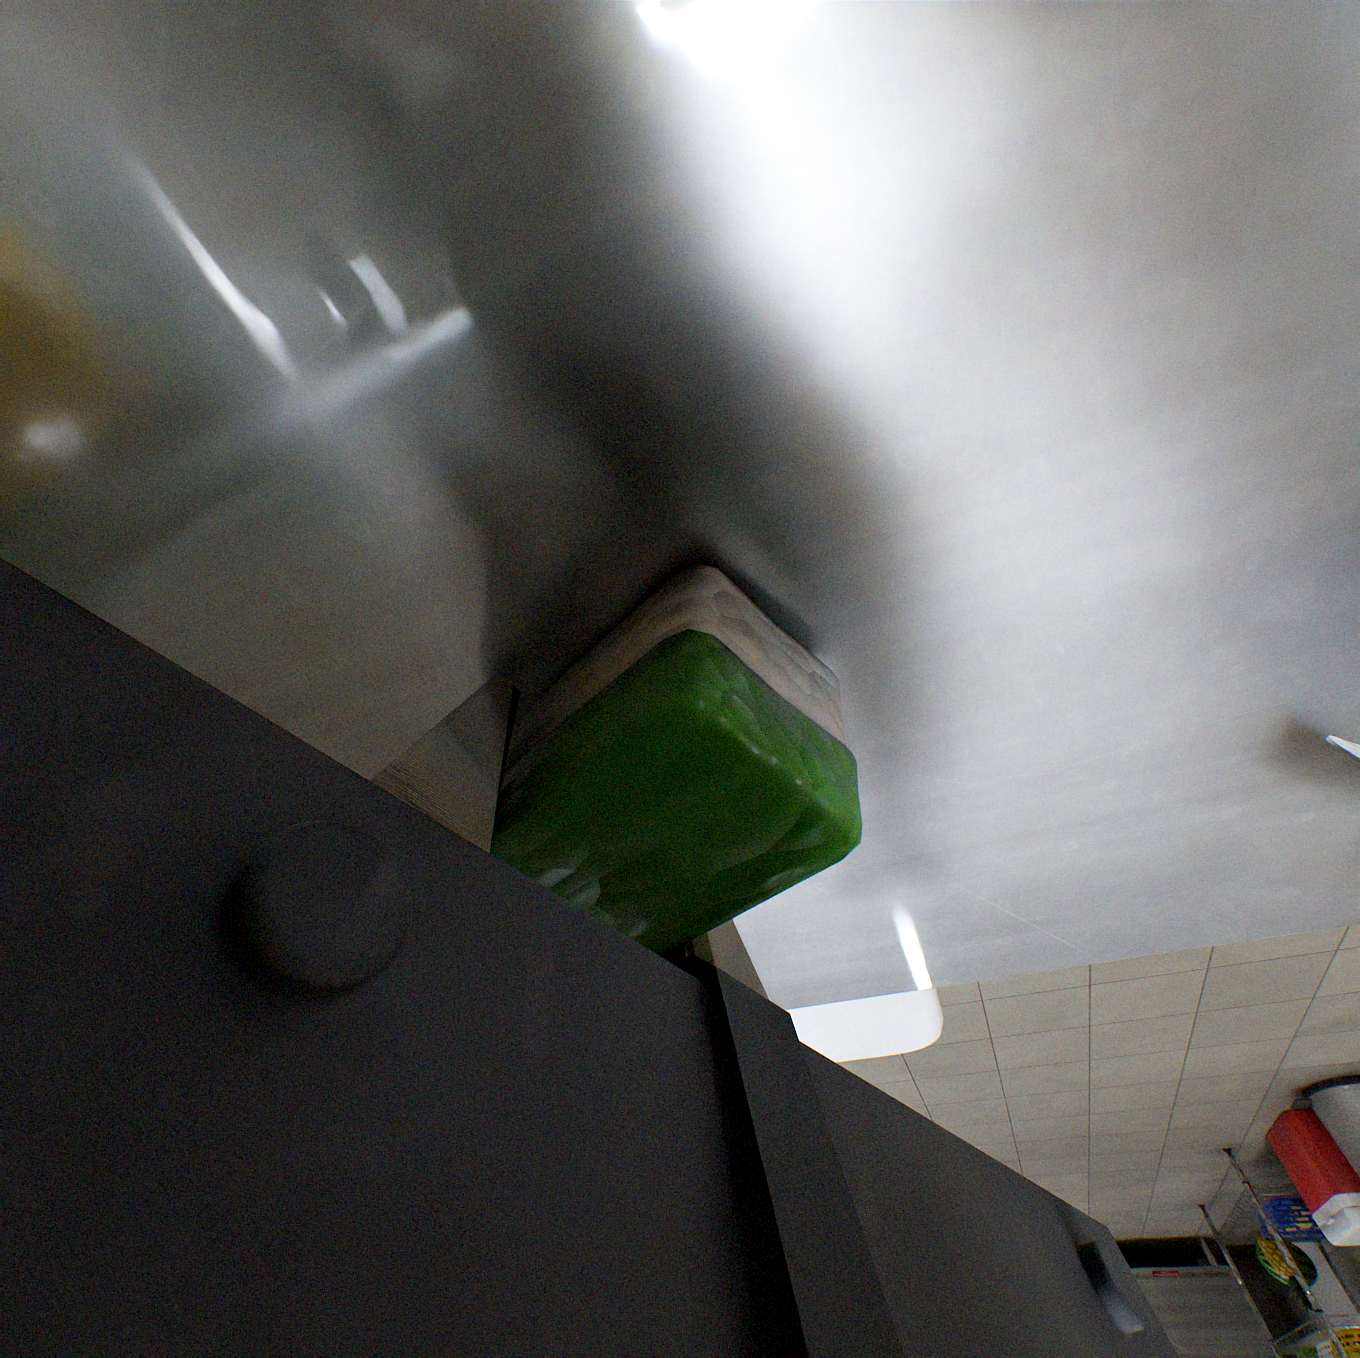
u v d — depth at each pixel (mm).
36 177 61
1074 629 91
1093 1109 2413
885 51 54
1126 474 76
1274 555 82
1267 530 80
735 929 98
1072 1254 56
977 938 146
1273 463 75
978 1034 2007
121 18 54
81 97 57
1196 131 56
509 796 78
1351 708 99
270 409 74
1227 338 67
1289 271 63
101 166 60
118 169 60
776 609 90
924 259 63
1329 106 55
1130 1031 1961
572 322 67
